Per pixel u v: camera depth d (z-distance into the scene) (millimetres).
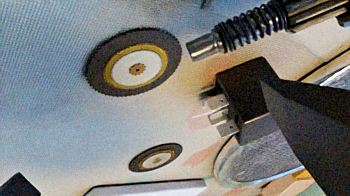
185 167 237
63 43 93
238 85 134
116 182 208
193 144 203
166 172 230
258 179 343
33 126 122
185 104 154
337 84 193
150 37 103
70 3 83
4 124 114
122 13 92
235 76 137
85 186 193
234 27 90
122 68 109
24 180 81
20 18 81
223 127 139
